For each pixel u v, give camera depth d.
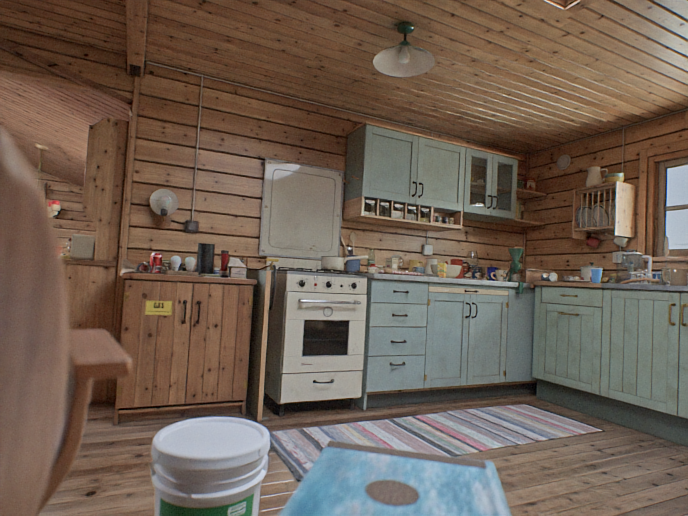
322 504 0.630
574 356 3.031
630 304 2.717
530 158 4.206
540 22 2.157
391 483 0.706
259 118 3.091
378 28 2.284
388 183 3.201
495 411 2.920
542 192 4.053
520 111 3.242
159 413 2.417
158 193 2.755
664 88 2.765
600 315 2.880
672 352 2.486
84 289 2.629
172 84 2.840
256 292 2.683
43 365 0.422
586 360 2.951
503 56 2.490
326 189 3.287
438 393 3.110
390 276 2.835
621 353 2.746
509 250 3.390
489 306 3.249
